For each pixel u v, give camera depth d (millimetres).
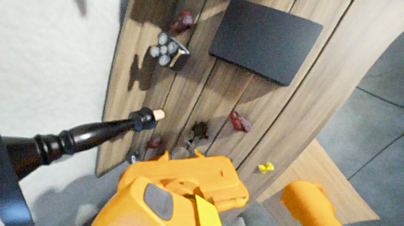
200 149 338
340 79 195
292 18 193
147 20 252
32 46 135
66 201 314
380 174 701
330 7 184
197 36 294
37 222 254
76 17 162
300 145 239
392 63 614
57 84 182
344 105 750
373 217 311
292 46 200
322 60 203
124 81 284
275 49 212
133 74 298
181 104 341
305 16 203
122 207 67
